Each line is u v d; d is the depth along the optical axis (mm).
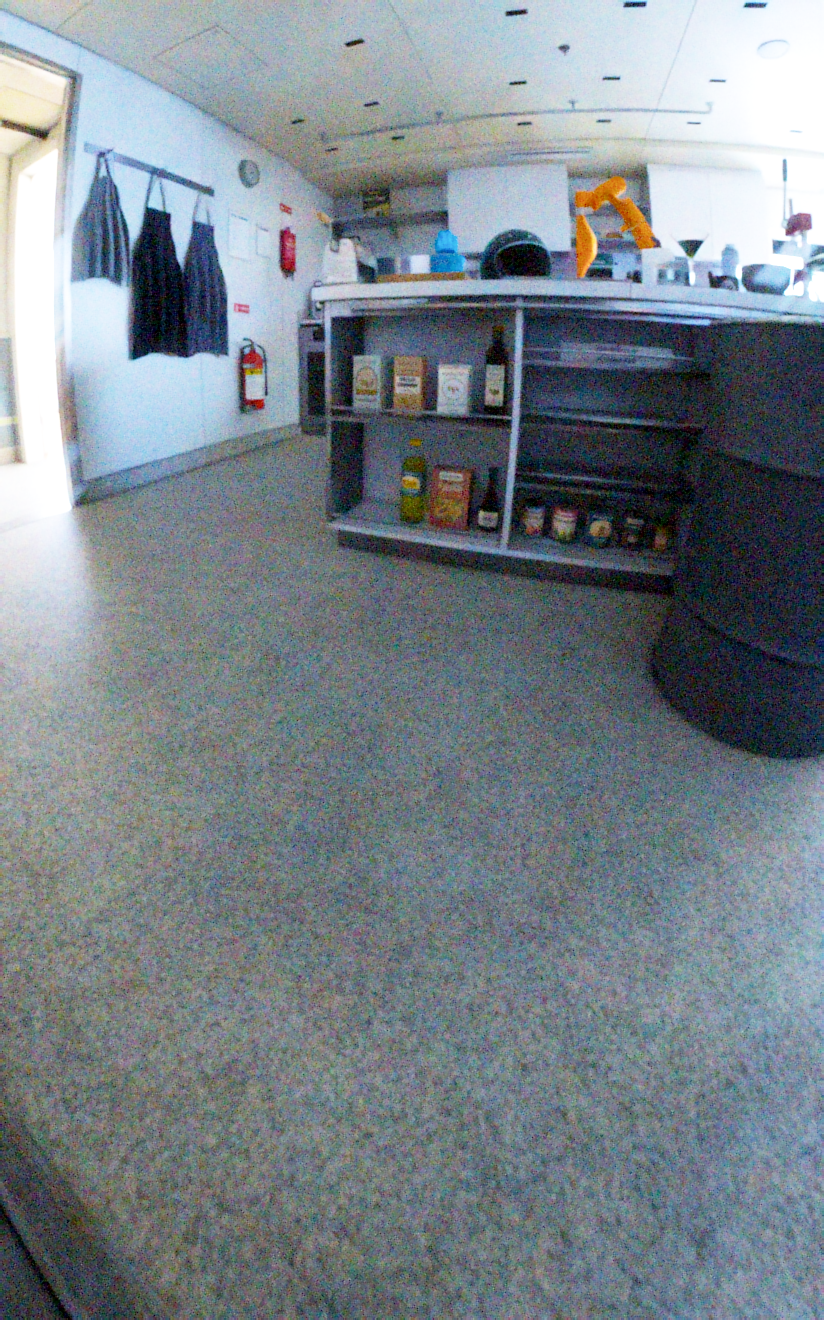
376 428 1663
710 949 255
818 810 361
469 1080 196
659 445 1230
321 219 1229
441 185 3408
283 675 876
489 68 1776
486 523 1377
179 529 1673
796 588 475
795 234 1048
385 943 350
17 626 965
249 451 3075
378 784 601
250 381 2848
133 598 1158
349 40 1636
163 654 926
